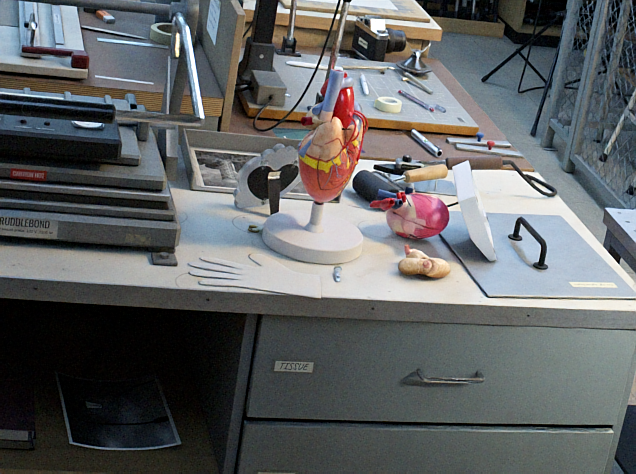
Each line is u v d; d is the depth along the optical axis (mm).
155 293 2485
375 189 3002
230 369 2663
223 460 2651
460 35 7703
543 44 7778
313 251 2688
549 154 6128
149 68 3269
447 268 2727
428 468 2737
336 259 2706
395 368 2662
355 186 3048
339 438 2670
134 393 2878
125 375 2947
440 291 2677
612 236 3450
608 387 2794
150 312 3206
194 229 2740
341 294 2590
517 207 3152
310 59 3819
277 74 3488
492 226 3007
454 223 2987
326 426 2660
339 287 2616
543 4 7841
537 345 2728
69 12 3469
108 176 2574
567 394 2774
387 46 3985
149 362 3017
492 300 2679
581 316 2716
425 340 2663
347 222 2834
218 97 3167
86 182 2566
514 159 3446
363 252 2783
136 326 3157
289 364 2603
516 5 7726
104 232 2561
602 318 2729
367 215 2962
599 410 2803
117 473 2604
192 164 2939
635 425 3532
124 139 2687
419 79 3823
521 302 2692
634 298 2787
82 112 2427
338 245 2722
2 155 2556
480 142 3494
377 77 3774
